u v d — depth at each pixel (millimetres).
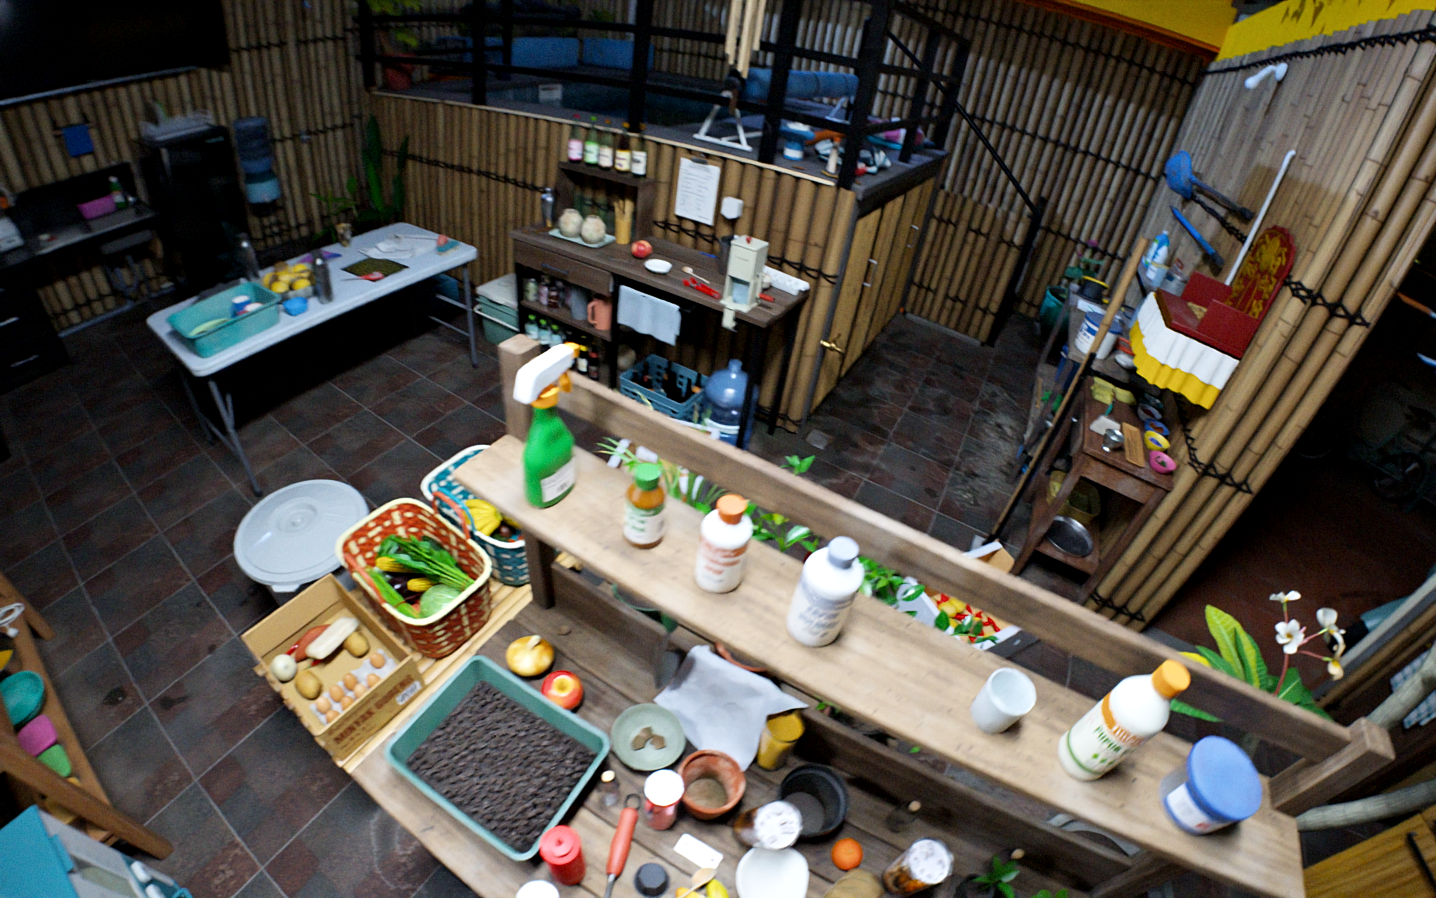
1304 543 3118
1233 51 2869
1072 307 3203
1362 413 3877
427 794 863
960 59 3563
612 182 2989
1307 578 2843
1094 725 567
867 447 3259
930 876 751
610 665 1131
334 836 1377
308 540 1614
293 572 1547
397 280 2536
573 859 710
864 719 657
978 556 2352
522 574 1713
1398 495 3646
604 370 3242
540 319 3457
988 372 4203
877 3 1974
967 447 3399
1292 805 538
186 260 3272
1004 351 4543
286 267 2341
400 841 1418
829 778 929
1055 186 4525
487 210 3567
